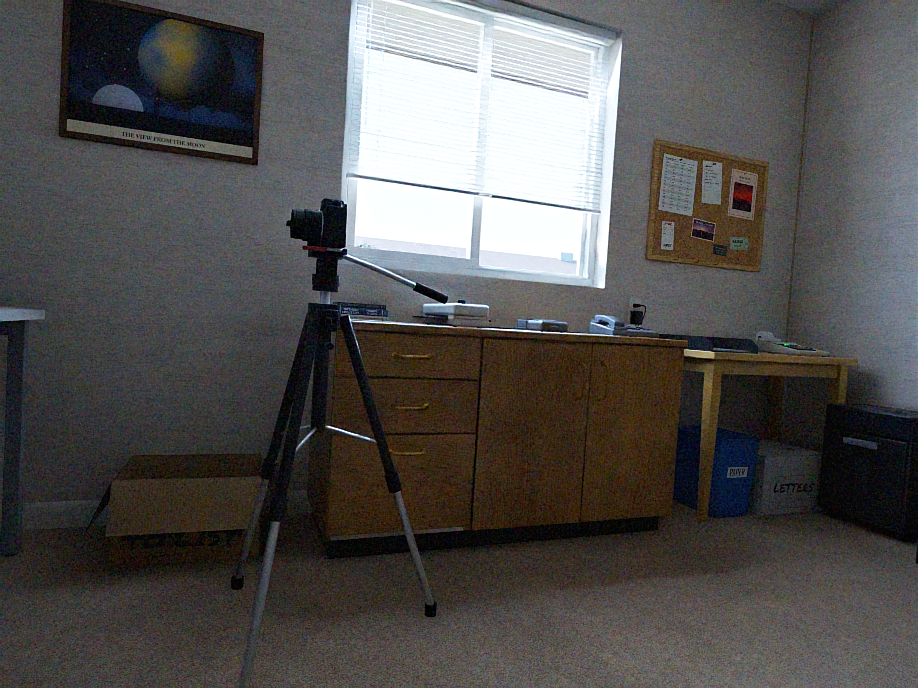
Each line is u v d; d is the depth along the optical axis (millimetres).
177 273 2024
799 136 3028
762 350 2837
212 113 2026
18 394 1678
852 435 2476
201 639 1336
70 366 1926
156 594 1530
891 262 2631
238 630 1383
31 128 1852
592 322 2363
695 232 2804
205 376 2075
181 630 1368
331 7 2158
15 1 1819
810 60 3026
